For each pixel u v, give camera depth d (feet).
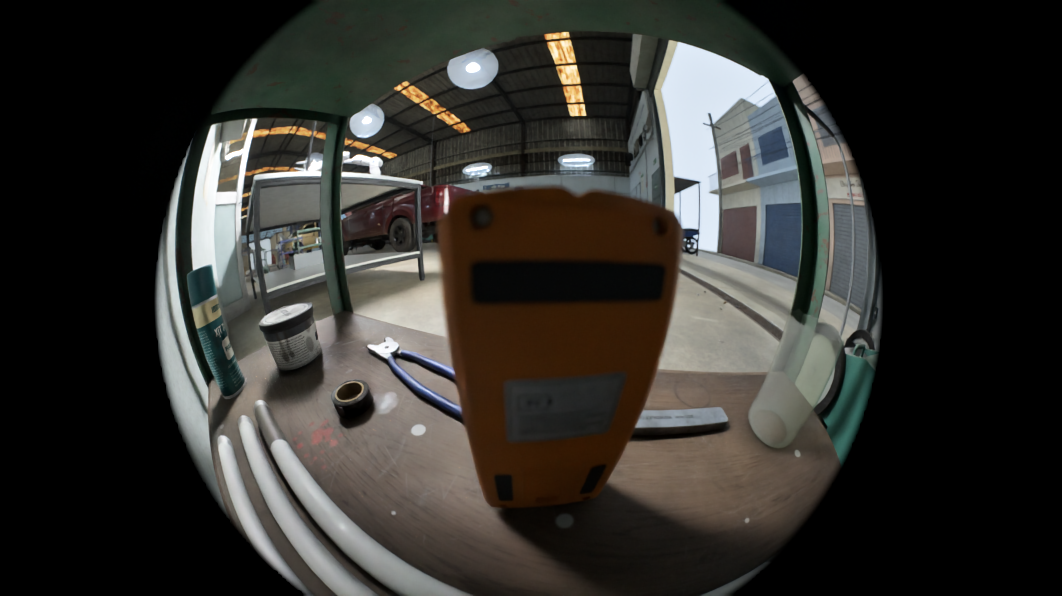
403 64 0.664
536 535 0.293
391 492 0.356
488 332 0.215
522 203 0.181
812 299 0.404
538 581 0.178
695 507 0.255
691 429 0.493
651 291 0.207
